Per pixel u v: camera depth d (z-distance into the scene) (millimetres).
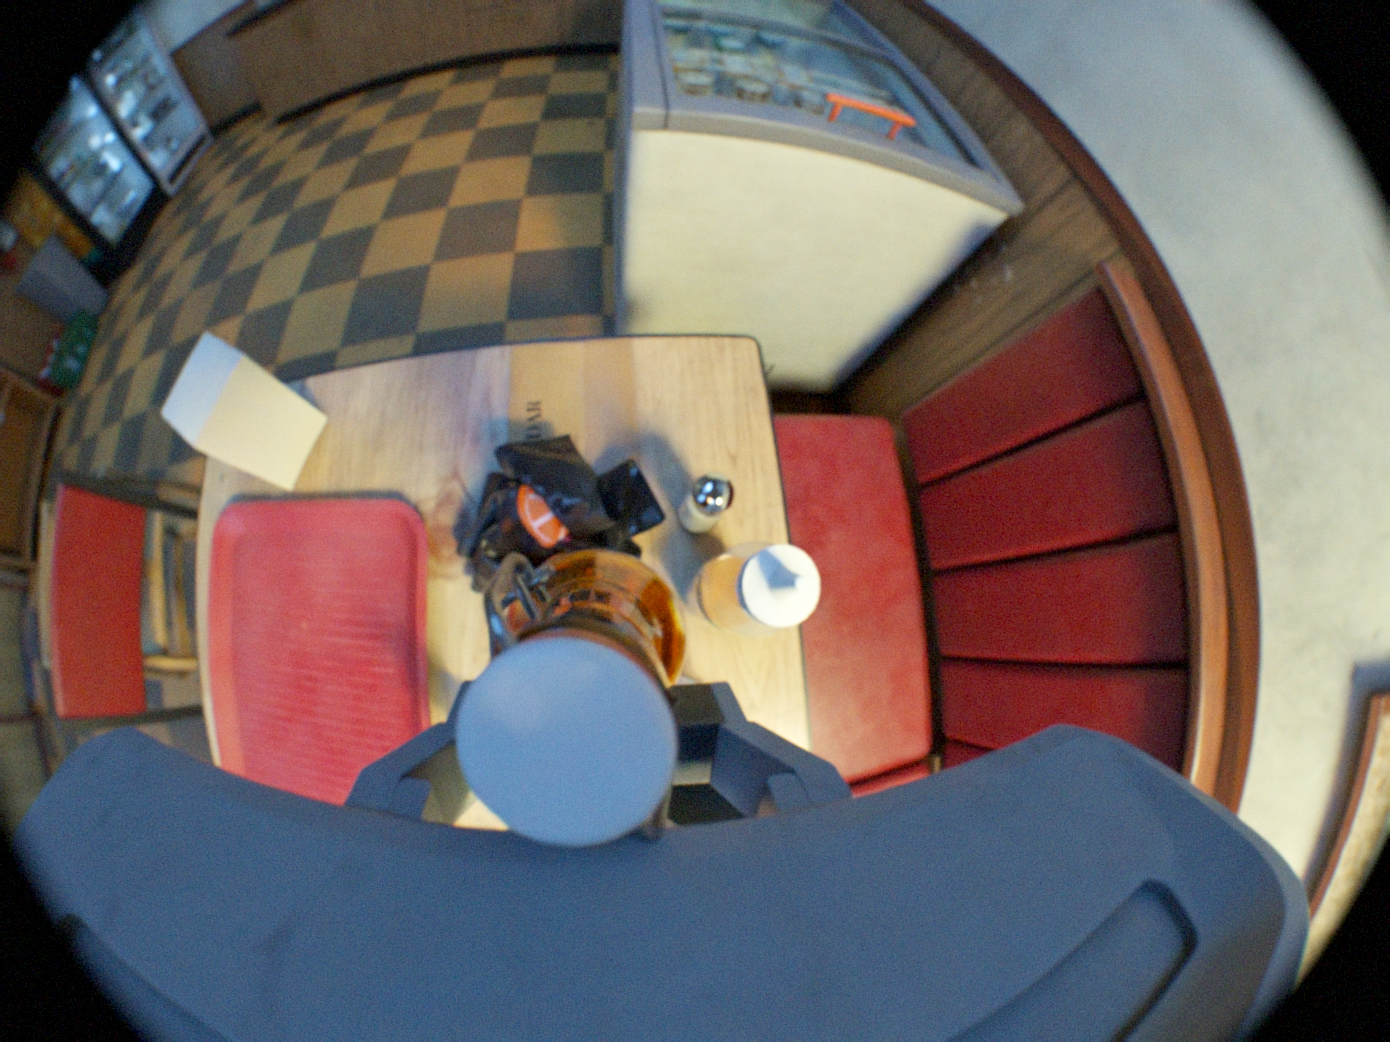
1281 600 187
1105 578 402
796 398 1306
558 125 1420
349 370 377
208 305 1006
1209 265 227
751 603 228
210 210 1060
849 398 1216
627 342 428
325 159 1221
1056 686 466
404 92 1375
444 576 361
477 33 1238
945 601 706
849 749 676
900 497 781
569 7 1227
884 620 730
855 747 678
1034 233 502
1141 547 352
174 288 967
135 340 879
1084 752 54
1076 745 57
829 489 758
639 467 379
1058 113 347
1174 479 289
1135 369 336
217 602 290
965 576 661
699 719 83
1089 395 408
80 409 722
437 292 1185
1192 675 254
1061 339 434
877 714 695
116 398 821
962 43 437
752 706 384
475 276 1216
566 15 1275
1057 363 448
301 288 1102
